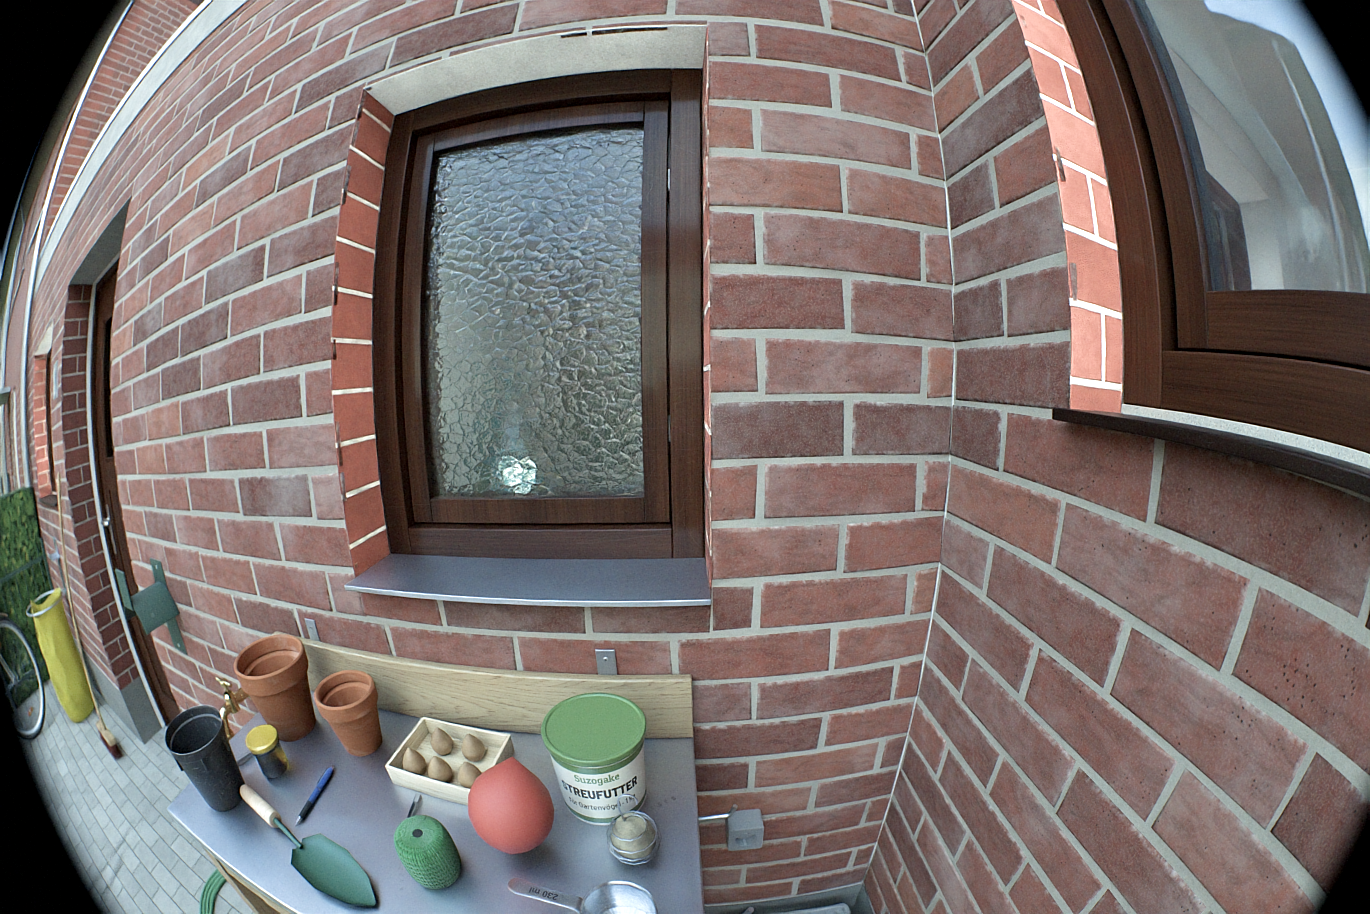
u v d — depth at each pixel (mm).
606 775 476
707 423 653
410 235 657
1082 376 383
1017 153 402
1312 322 115
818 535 653
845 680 700
